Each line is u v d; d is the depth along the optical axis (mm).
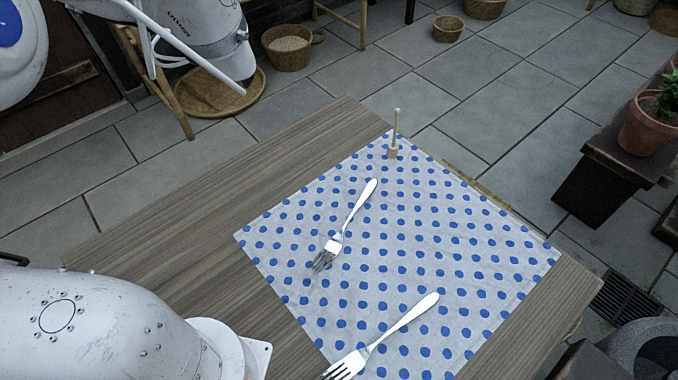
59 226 1426
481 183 1514
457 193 603
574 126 1710
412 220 572
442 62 2040
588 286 501
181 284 516
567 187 1357
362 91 1896
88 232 1406
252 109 1829
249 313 489
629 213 1409
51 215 1459
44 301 212
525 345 457
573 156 1595
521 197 1467
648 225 1374
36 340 203
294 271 524
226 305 497
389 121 1754
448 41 2148
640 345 853
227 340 397
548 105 1805
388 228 564
